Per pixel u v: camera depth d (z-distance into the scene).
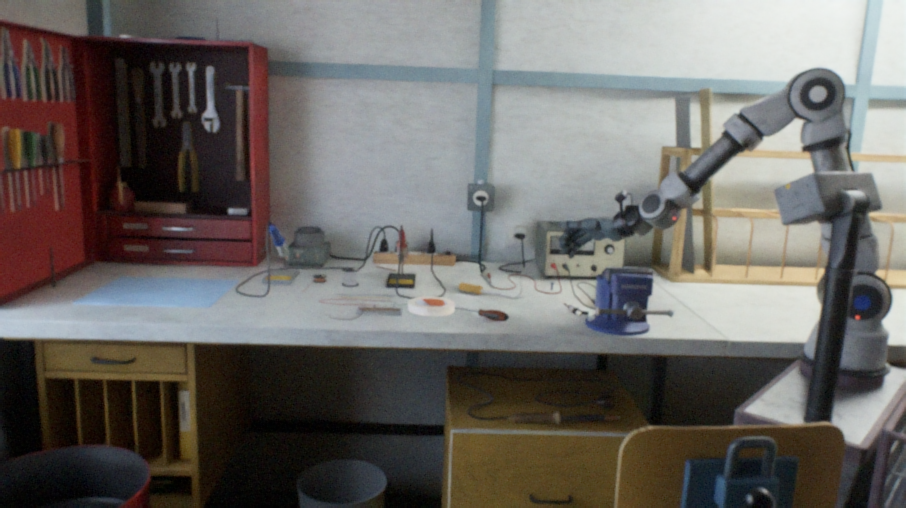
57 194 1.932
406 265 2.270
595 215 2.379
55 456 1.675
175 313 1.665
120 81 2.209
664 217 1.551
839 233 1.218
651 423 1.842
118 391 1.882
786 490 1.044
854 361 1.453
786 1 2.259
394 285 1.973
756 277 2.211
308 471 2.192
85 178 2.055
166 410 1.842
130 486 1.691
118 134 2.252
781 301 1.990
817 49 2.291
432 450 2.532
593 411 1.857
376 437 2.516
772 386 1.464
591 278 2.185
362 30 2.244
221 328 1.587
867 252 1.437
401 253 2.023
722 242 2.409
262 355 2.446
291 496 2.534
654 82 2.280
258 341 1.595
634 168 2.352
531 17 2.249
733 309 1.886
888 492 1.350
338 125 2.300
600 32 2.263
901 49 2.298
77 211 2.045
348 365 2.461
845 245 1.210
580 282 2.115
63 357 1.777
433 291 1.956
